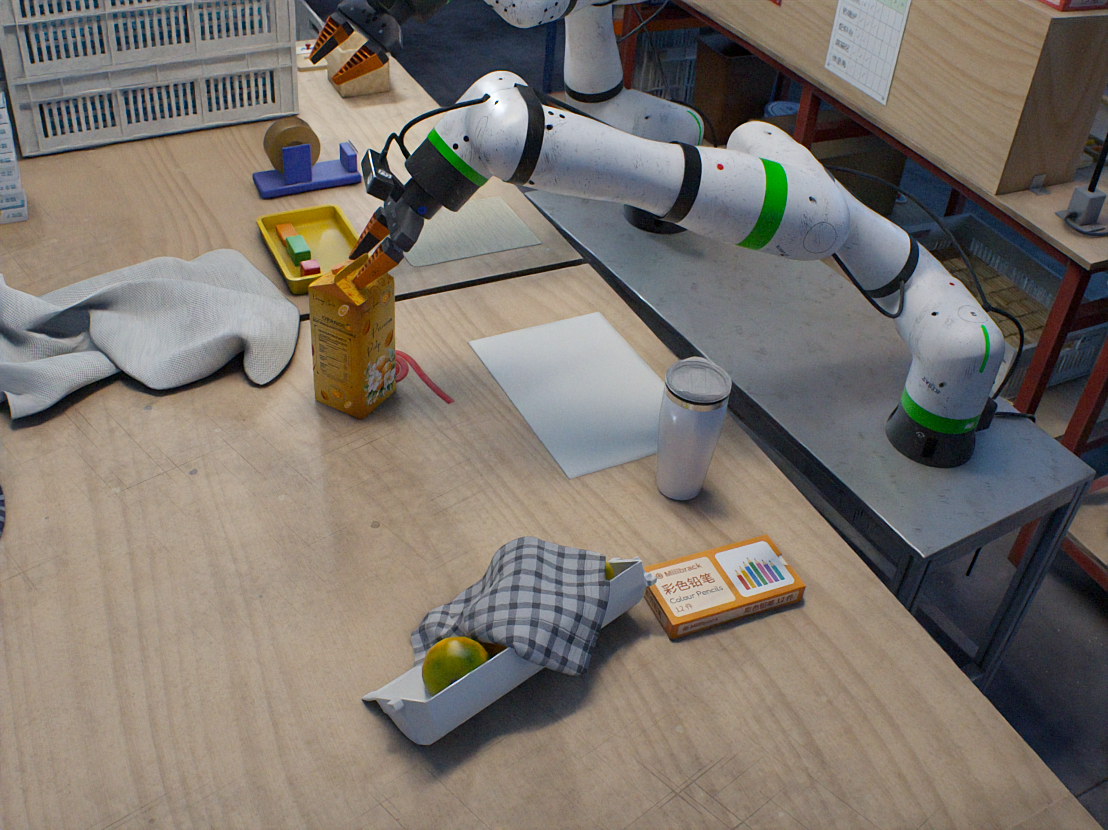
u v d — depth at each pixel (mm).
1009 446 1897
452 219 2136
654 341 1879
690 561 1452
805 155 1576
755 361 2024
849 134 3036
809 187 1494
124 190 2138
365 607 1382
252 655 1308
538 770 1223
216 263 1885
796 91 4792
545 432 1672
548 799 1196
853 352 2075
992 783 1252
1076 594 2562
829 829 1192
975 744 1293
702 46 3690
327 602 1383
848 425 1902
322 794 1174
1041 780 1259
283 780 1183
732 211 1460
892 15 2510
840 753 1271
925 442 1822
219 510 1488
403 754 1223
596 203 2434
